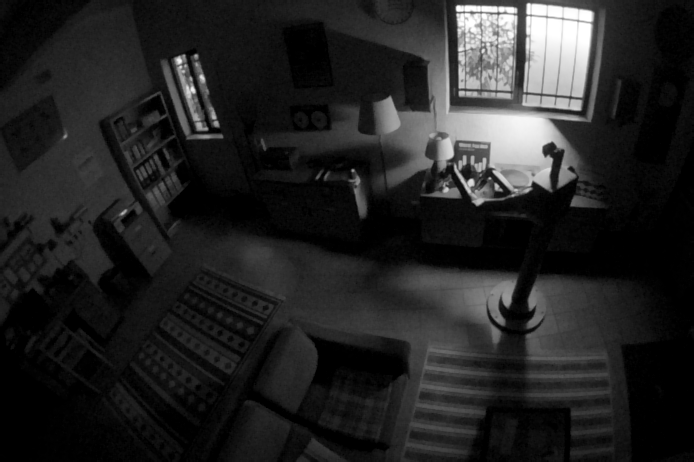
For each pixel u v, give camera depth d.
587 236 2.432
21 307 1.266
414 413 1.778
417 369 2.080
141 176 3.031
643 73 1.894
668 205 2.385
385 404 1.499
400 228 3.441
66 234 2.123
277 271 3.025
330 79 2.692
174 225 3.637
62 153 2.060
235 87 2.990
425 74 2.275
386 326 2.434
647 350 1.746
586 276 2.551
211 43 2.727
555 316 2.276
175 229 3.637
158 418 1.554
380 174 3.190
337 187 2.799
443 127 2.715
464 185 2.132
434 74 2.454
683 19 1.479
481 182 2.388
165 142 3.378
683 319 1.836
